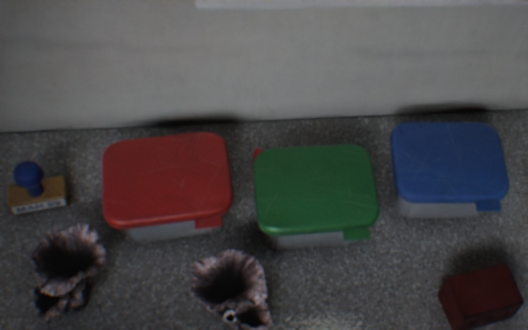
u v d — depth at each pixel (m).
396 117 1.008
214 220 0.806
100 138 0.925
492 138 0.913
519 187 0.971
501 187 0.874
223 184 0.824
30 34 0.780
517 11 0.870
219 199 0.813
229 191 0.821
